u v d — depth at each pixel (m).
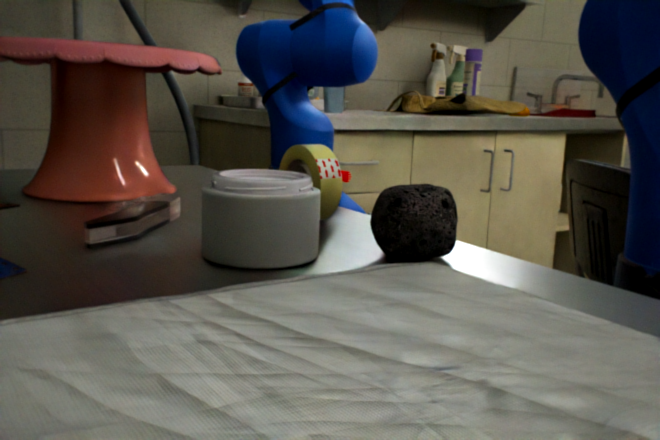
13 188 0.568
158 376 0.202
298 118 1.094
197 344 0.228
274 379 0.203
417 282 0.317
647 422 0.188
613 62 0.559
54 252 0.361
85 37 1.954
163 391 0.192
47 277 0.315
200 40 2.143
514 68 2.948
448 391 0.200
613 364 0.228
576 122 2.312
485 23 2.817
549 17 3.024
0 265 0.319
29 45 0.460
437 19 2.670
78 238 0.396
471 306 0.284
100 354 0.218
